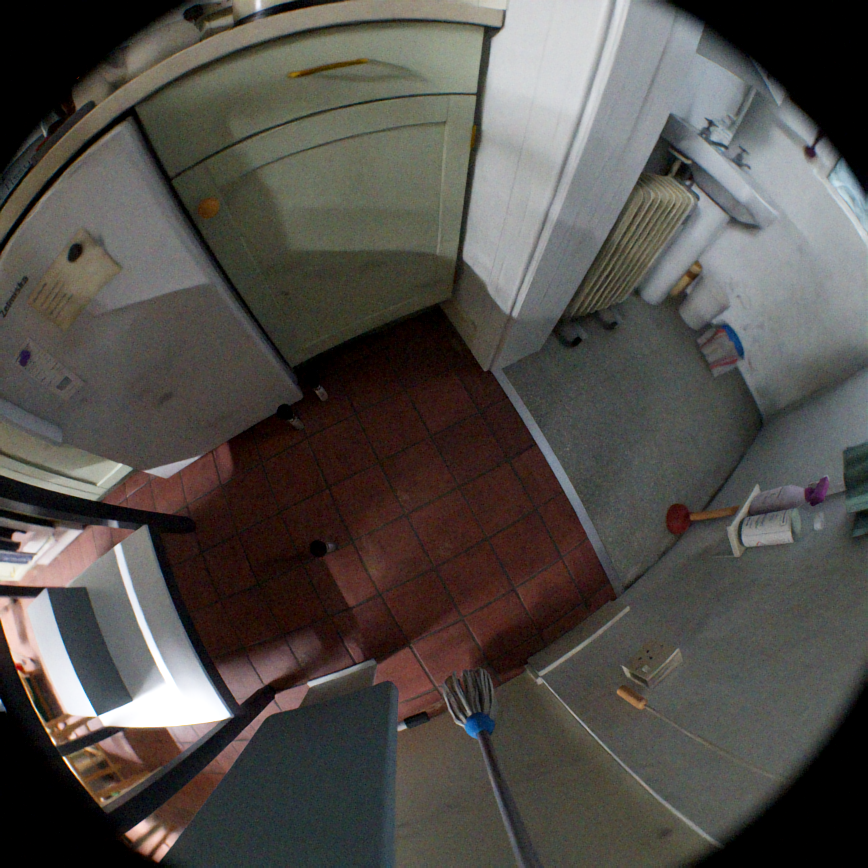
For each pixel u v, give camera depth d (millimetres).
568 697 461
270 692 616
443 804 292
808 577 210
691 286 1061
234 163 257
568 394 910
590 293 759
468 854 151
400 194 464
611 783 197
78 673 256
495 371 920
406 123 317
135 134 107
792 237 385
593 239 481
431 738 538
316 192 385
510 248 508
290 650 686
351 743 337
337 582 749
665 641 430
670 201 436
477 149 415
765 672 162
